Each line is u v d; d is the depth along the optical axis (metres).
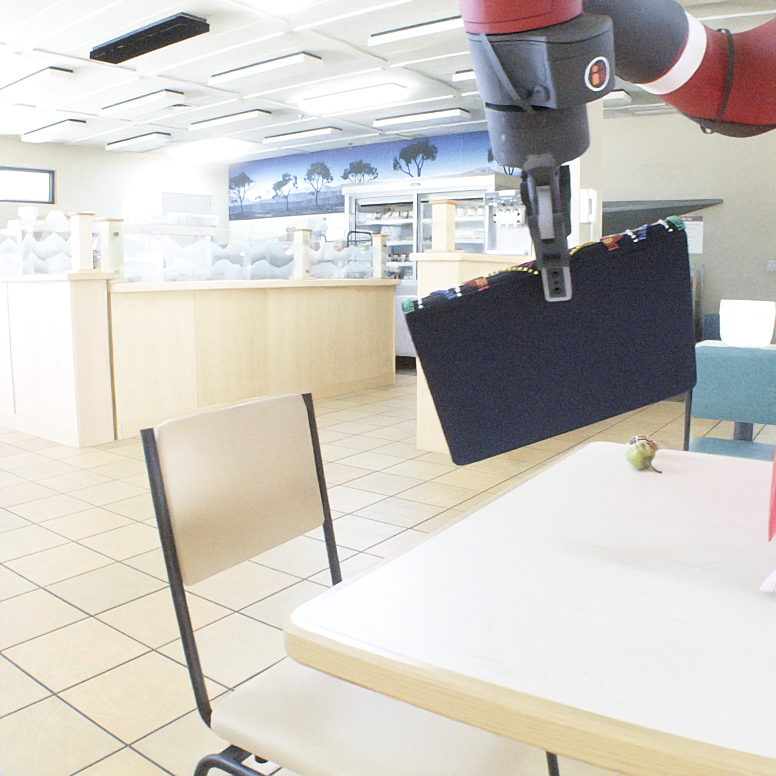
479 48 0.473
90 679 1.709
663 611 0.553
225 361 5.048
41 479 3.478
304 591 2.289
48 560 2.458
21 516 2.916
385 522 2.961
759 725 0.394
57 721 1.518
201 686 0.933
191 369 4.803
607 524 0.761
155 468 0.913
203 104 7.799
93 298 4.126
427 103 7.929
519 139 0.505
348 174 10.789
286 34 5.452
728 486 0.893
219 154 10.632
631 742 0.395
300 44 5.766
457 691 0.457
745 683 0.442
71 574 2.349
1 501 3.098
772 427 4.809
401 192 7.508
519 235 6.441
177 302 4.652
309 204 11.295
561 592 0.595
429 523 2.951
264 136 9.810
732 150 7.686
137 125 8.720
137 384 4.453
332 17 5.125
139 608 2.124
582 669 0.471
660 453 1.070
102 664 1.786
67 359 4.099
